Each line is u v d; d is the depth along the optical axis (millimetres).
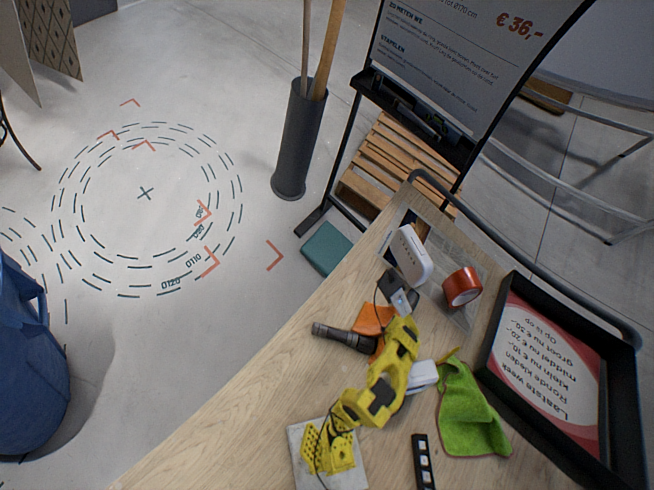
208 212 2002
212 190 2104
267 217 1992
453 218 1890
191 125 2465
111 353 1497
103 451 1234
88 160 2234
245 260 1819
